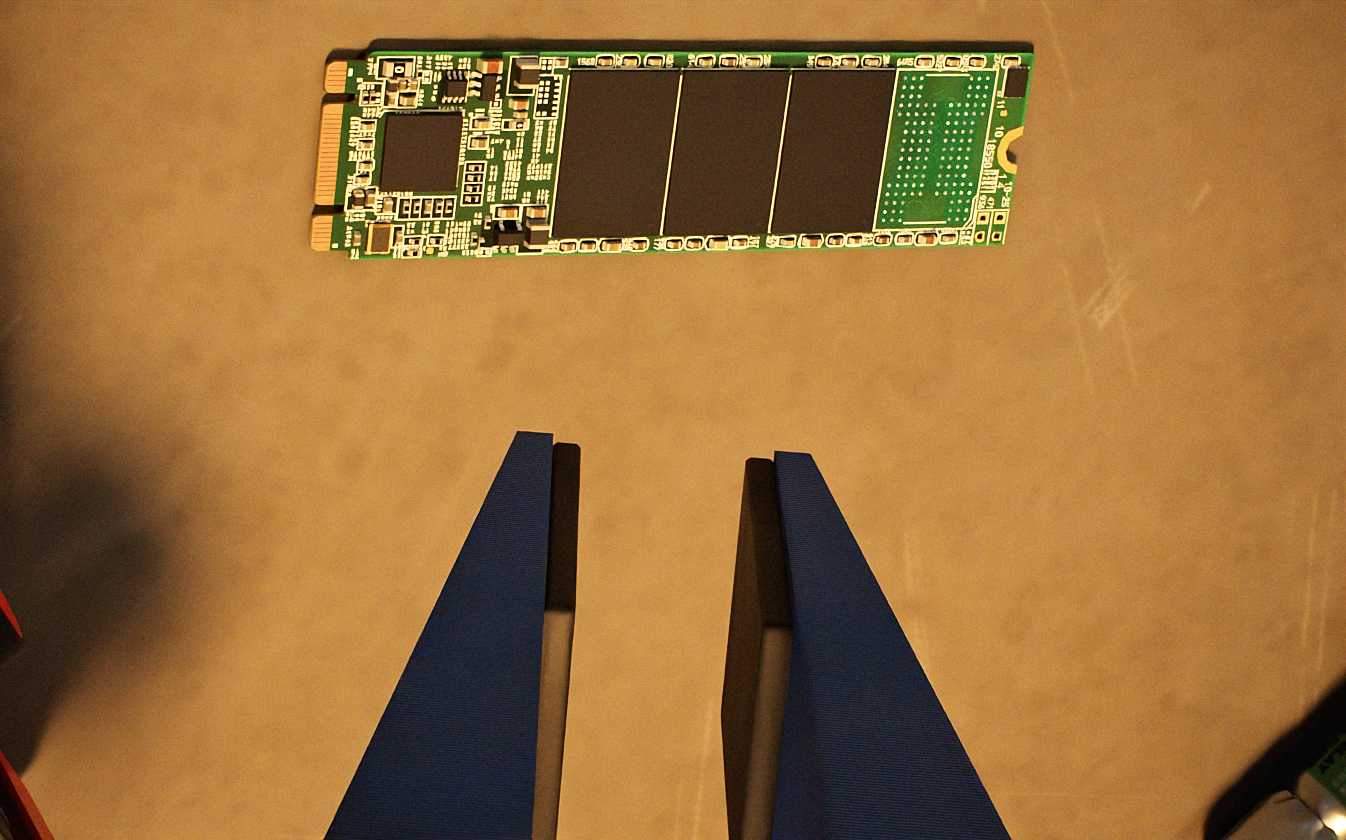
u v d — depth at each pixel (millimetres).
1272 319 417
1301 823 434
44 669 371
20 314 355
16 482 362
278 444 372
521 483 244
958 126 389
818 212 385
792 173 382
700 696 406
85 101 349
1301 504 430
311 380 371
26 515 364
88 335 359
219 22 352
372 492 379
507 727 203
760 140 379
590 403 385
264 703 383
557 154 371
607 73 368
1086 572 421
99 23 347
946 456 406
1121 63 395
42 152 350
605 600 396
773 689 227
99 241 356
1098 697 429
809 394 396
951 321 400
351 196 363
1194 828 443
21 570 366
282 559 378
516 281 376
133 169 354
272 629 380
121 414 364
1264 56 403
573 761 402
